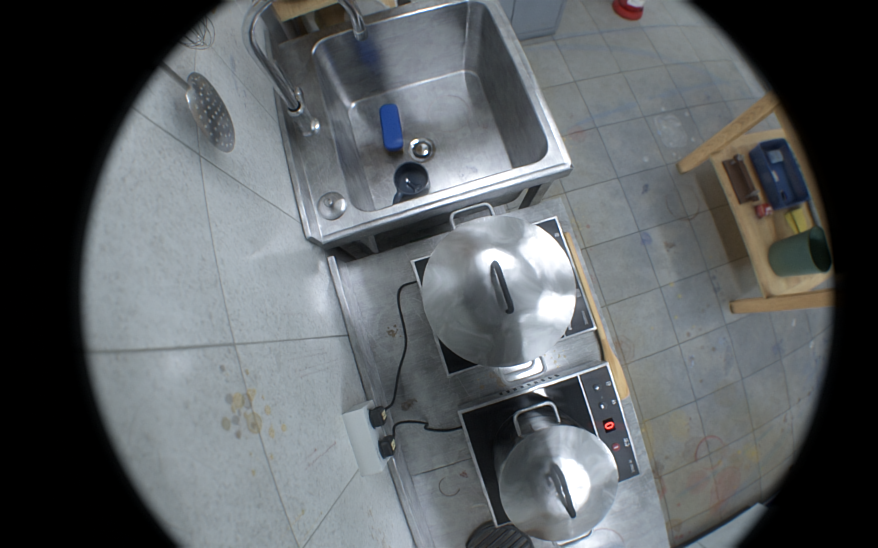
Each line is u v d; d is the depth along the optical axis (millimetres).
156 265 269
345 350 706
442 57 973
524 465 575
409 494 738
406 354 833
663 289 1572
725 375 1529
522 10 1483
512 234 579
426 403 821
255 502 297
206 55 427
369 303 845
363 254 943
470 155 1023
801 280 1334
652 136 1651
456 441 812
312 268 664
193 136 369
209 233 362
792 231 1357
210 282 342
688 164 1547
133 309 231
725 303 1565
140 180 266
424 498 798
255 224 481
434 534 788
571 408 753
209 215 371
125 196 243
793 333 1548
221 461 275
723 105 1676
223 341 336
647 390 1525
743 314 1559
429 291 578
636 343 1547
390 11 789
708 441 1498
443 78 1050
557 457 572
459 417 757
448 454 809
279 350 446
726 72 1702
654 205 1613
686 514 1462
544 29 1647
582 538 595
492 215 625
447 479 803
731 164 1370
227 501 262
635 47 1708
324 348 600
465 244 577
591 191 1620
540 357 600
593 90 1676
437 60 979
